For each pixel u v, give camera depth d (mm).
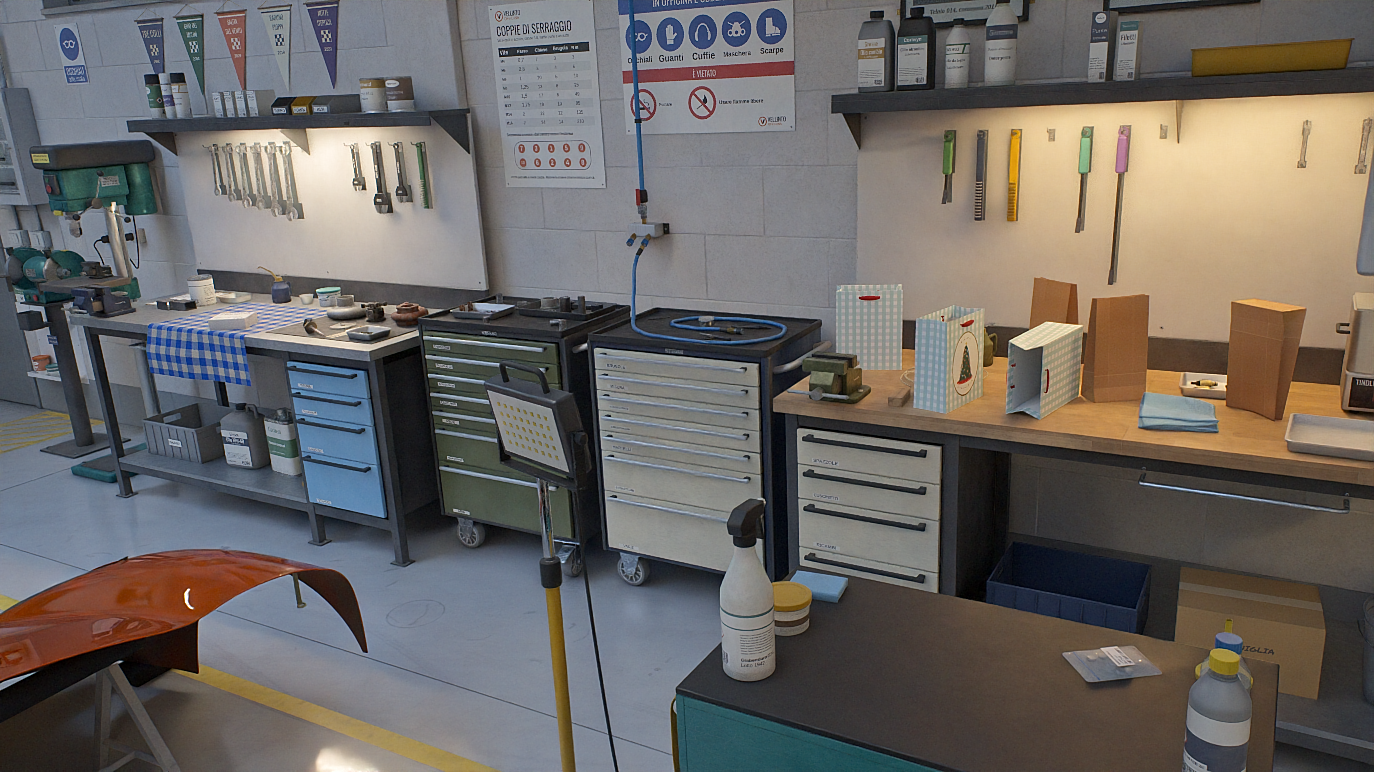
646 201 3913
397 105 4163
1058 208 3149
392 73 4448
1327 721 2611
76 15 5405
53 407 6584
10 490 5238
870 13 3161
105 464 5390
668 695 3191
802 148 3605
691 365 3369
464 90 4261
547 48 4015
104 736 2817
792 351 3453
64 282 5163
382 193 4505
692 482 3539
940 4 3241
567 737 2058
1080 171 3050
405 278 4613
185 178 5183
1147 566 3075
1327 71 2551
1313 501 3107
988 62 3010
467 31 4190
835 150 3548
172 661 3407
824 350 3511
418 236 4505
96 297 4741
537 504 3936
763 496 3469
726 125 3722
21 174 5795
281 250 4975
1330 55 2554
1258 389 2684
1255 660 1621
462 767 2906
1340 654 2892
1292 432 2550
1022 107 3123
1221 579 2911
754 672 1617
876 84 3190
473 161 4247
